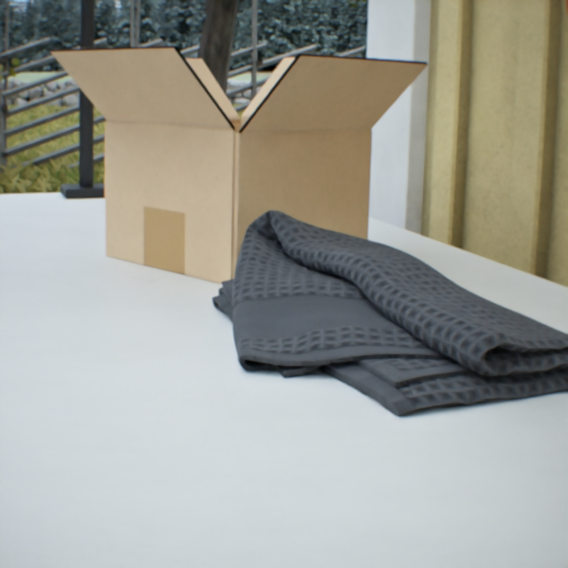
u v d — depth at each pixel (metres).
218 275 0.693
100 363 0.496
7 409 0.422
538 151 0.843
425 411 0.438
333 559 0.298
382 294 0.513
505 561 0.298
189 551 0.301
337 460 0.379
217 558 0.297
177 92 0.661
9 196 1.158
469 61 0.970
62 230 0.912
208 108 0.656
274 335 0.511
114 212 0.771
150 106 0.701
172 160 0.712
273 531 0.317
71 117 17.018
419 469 0.371
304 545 0.307
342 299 0.535
